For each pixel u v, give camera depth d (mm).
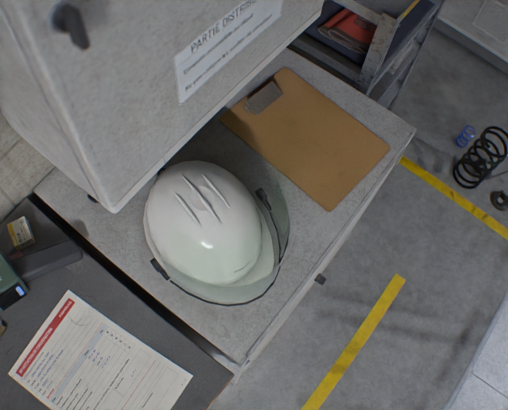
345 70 1163
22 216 935
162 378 821
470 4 2139
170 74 618
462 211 1966
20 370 802
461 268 1853
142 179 739
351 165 1033
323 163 1030
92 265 903
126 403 796
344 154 1044
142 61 544
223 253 817
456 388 1639
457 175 2042
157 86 609
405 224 1922
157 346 846
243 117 1068
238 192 854
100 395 798
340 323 1732
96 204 958
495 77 2328
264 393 1606
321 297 1771
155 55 559
